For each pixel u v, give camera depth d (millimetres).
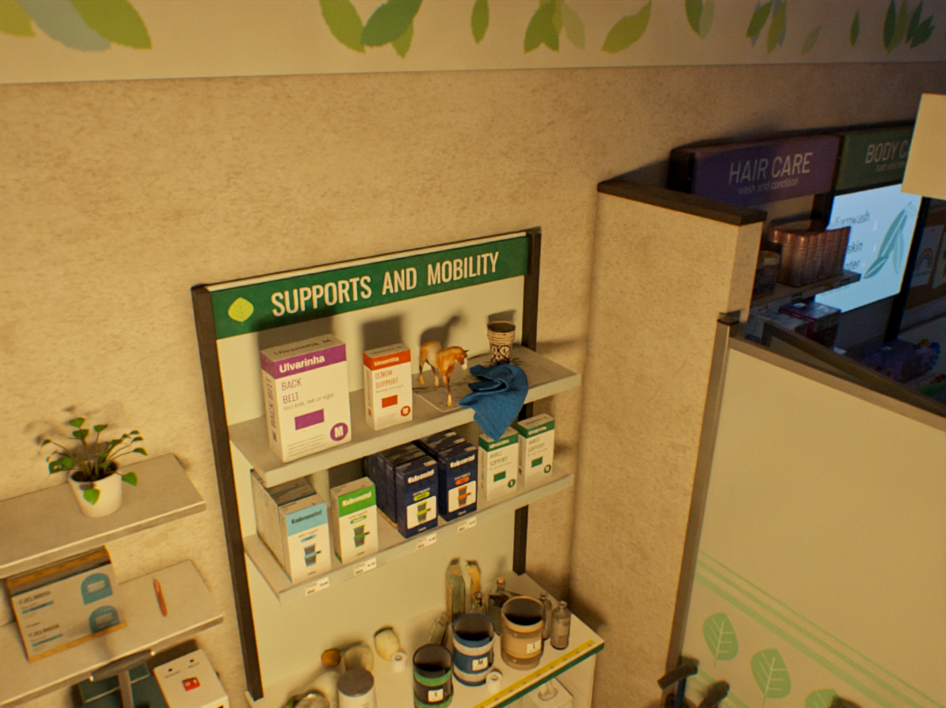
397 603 2326
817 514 1858
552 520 2666
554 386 2039
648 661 2565
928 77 3182
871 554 1762
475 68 1886
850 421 1733
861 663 1846
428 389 1981
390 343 1994
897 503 1683
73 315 1535
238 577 1914
